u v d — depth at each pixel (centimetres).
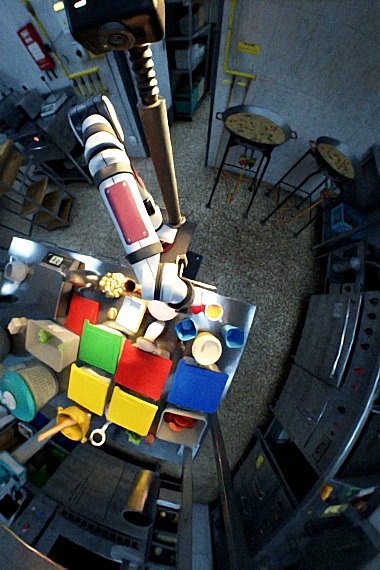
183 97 133.6
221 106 78.7
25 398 34.5
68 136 97.4
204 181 148.3
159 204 149.4
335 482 39.5
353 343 65.2
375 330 54.0
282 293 135.0
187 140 155.0
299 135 78.6
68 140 99.8
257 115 67.1
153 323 45.9
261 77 50.5
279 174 125.6
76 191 160.0
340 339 70.8
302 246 136.5
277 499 56.9
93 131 10.5
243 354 133.7
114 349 43.2
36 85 58.8
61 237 155.8
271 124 66.0
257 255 139.2
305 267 134.9
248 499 75.6
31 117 72.5
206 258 142.1
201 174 149.3
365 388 48.9
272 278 136.7
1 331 49.4
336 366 70.5
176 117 160.6
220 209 144.7
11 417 111.5
